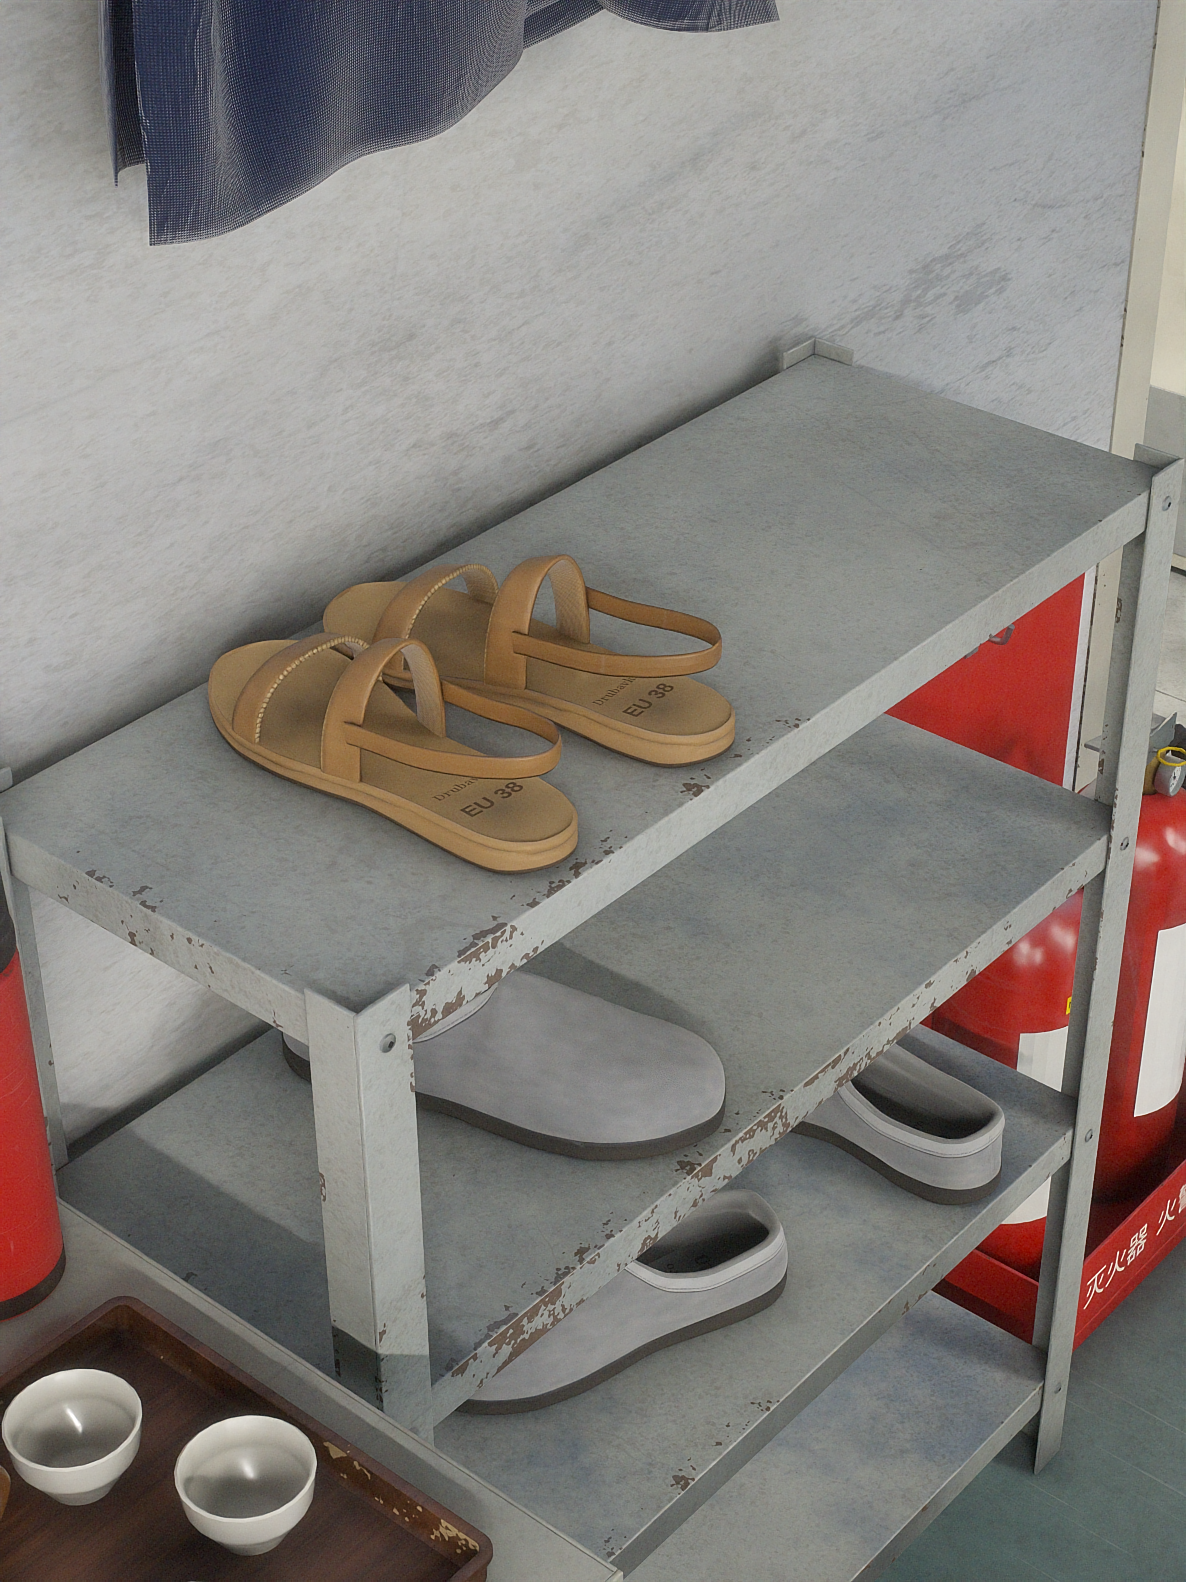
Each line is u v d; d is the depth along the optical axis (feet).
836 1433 6.871
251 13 4.235
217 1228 5.017
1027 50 6.588
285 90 4.301
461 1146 5.204
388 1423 4.174
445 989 4.281
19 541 4.641
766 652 5.061
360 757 4.580
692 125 5.672
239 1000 4.329
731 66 5.703
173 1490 4.047
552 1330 5.747
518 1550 3.967
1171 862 7.328
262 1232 5.007
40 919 5.015
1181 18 7.100
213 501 4.972
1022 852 6.010
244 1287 4.888
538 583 4.765
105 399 4.677
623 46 5.408
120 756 4.775
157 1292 4.413
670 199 5.705
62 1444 4.093
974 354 6.916
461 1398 4.771
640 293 5.741
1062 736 7.908
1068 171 6.951
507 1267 4.928
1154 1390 7.434
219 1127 5.253
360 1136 4.243
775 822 6.112
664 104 5.575
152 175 4.152
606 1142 5.138
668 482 5.635
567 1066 5.133
